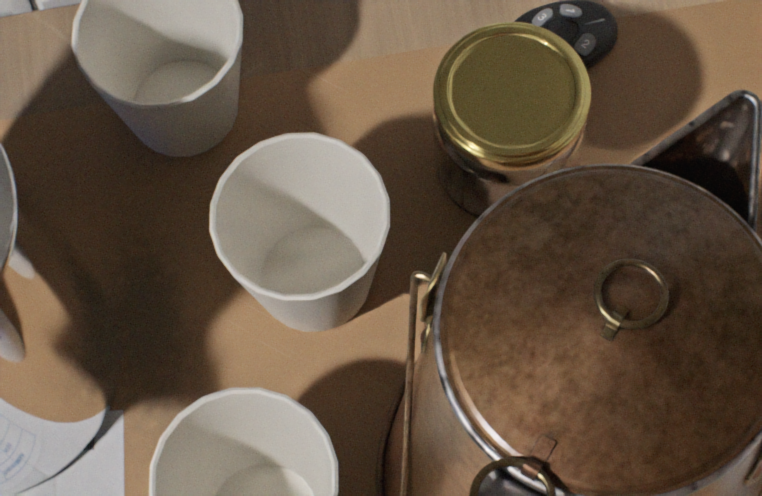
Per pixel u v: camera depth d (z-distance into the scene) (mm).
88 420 760
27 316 660
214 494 767
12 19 856
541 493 550
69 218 819
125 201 822
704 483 547
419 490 669
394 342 798
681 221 571
